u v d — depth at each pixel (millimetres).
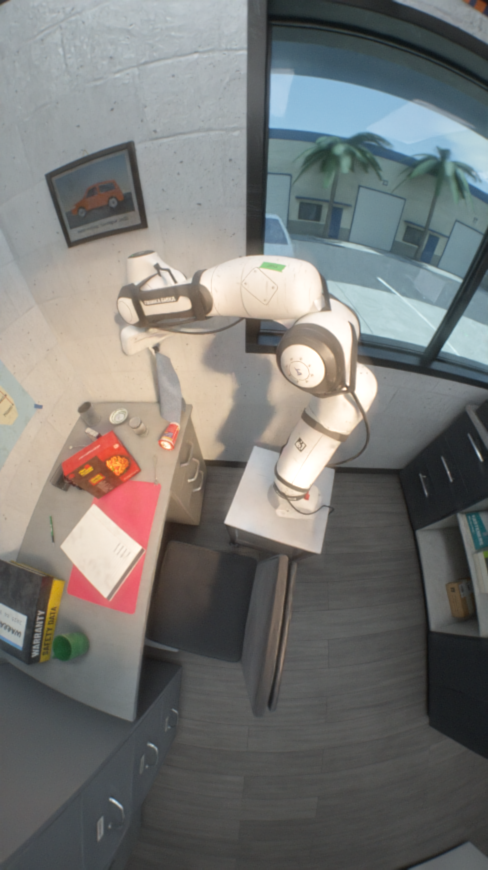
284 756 602
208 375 967
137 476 830
